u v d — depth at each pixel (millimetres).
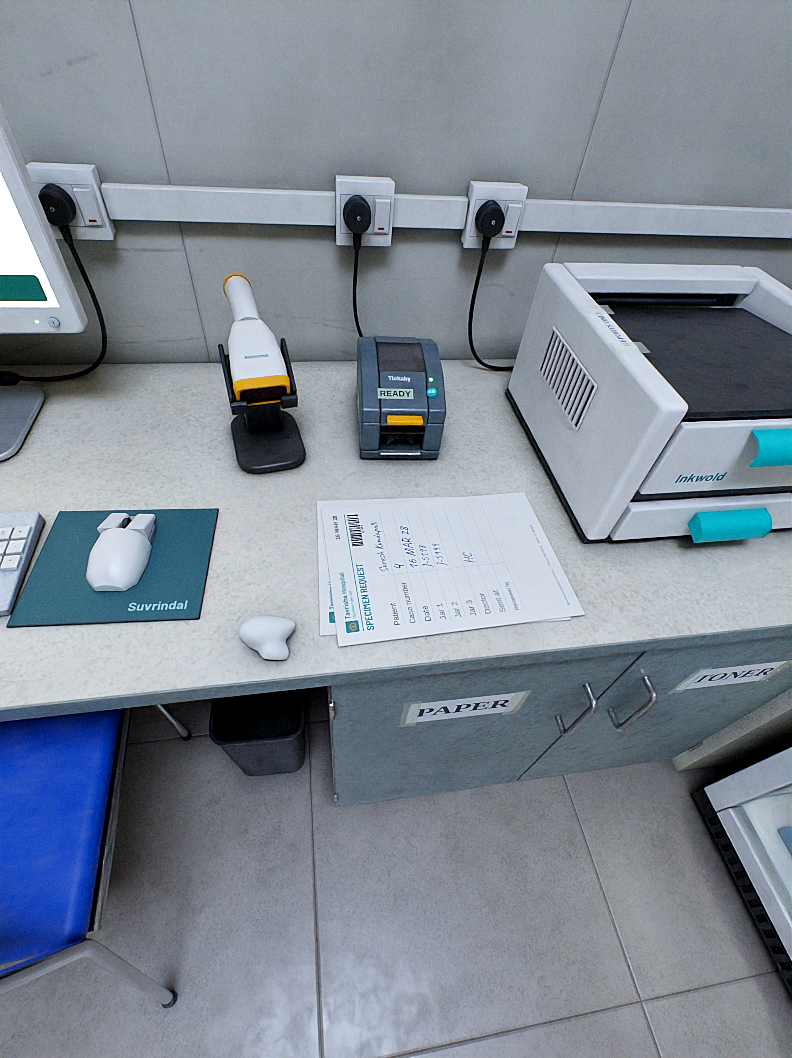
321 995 906
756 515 637
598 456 612
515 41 627
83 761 714
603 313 620
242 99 631
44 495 656
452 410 847
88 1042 848
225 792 1111
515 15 609
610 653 587
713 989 951
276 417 732
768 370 600
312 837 1067
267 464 703
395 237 780
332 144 680
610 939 989
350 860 1045
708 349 638
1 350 825
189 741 1176
